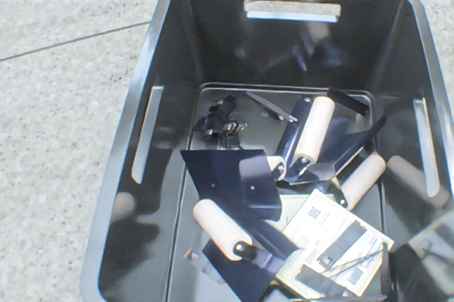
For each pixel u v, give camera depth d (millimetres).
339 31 553
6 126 638
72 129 639
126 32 762
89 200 573
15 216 551
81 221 554
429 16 810
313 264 459
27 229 541
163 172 486
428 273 378
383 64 600
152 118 445
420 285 396
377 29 544
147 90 410
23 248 525
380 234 482
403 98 507
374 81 645
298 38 571
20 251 523
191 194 582
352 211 574
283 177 579
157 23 447
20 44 745
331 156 564
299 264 459
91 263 300
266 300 503
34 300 487
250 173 495
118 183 340
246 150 479
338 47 584
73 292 497
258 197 510
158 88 468
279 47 591
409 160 470
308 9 806
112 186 338
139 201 398
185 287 508
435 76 415
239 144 610
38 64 716
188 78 599
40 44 744
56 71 706
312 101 676
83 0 816
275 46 589
